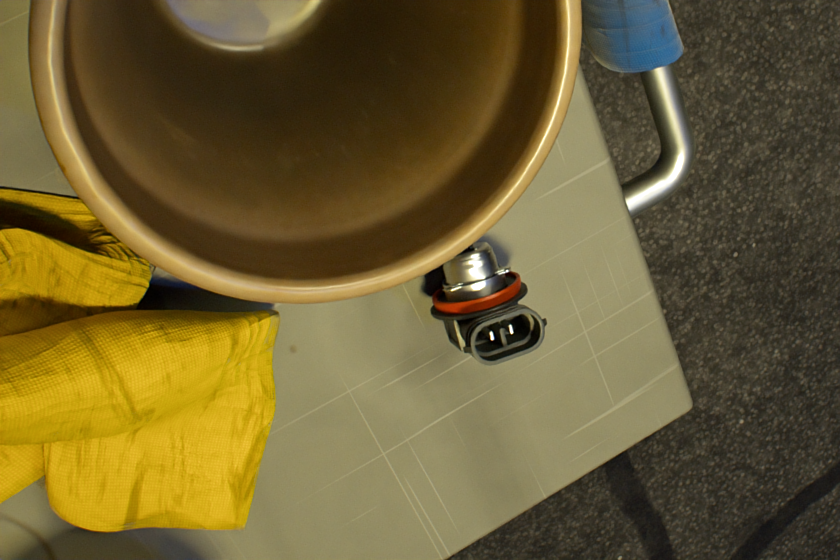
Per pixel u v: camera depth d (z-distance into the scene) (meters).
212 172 0.269
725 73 1.510
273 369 0.370
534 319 0.362
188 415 0.354
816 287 1.738
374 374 0.388
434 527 0.425
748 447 1.811
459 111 0.282
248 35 0.319
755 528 1.896
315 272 0.256
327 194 0.278
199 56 0.310
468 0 0.280
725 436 1.778
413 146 0.284
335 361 0.379
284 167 0.283
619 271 0.417
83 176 0.221
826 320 1.776
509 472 0.431
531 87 0.266
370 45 0.311
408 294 0.382
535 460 0.434
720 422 1.760
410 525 0.420
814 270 1.722
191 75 0.301
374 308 0.378
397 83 0.299
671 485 1.767
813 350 1.789
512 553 1.677
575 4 0.253
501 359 0.356
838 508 1.974
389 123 0.292
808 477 1.905
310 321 0.369
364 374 0.386
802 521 1.944
